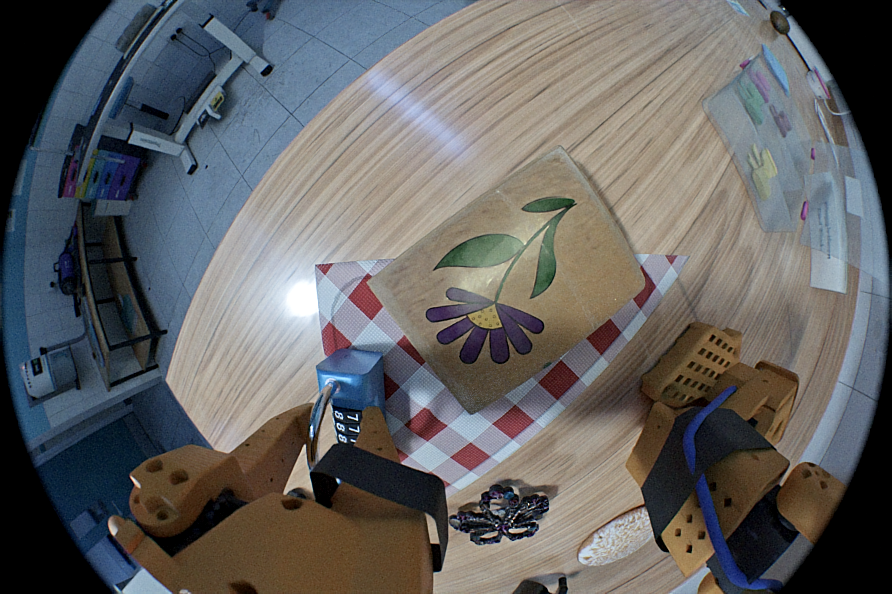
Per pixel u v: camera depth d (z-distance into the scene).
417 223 0.121
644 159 0.109
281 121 0.969
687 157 0.105
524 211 0.093
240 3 0.720
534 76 0.107
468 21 0.103
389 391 0.132
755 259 0.107
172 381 0.150
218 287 0.133
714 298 0.115
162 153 1.019
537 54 0.104
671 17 0.081
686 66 0.091
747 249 0.107
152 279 1.143
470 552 0.151
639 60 0.097
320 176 0.121
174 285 1.127
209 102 0.849
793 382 0.052
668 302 0.118
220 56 0.903
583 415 0.129
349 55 0.907
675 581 0.106
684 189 0.108
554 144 0.112
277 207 0.124
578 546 0.147
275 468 0.063
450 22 0.103
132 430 1.271
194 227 1.067
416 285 0.099
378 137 0.117
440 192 0.119
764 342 0.114
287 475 0.068
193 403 0.150
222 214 1.047
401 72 0.111
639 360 0.123
